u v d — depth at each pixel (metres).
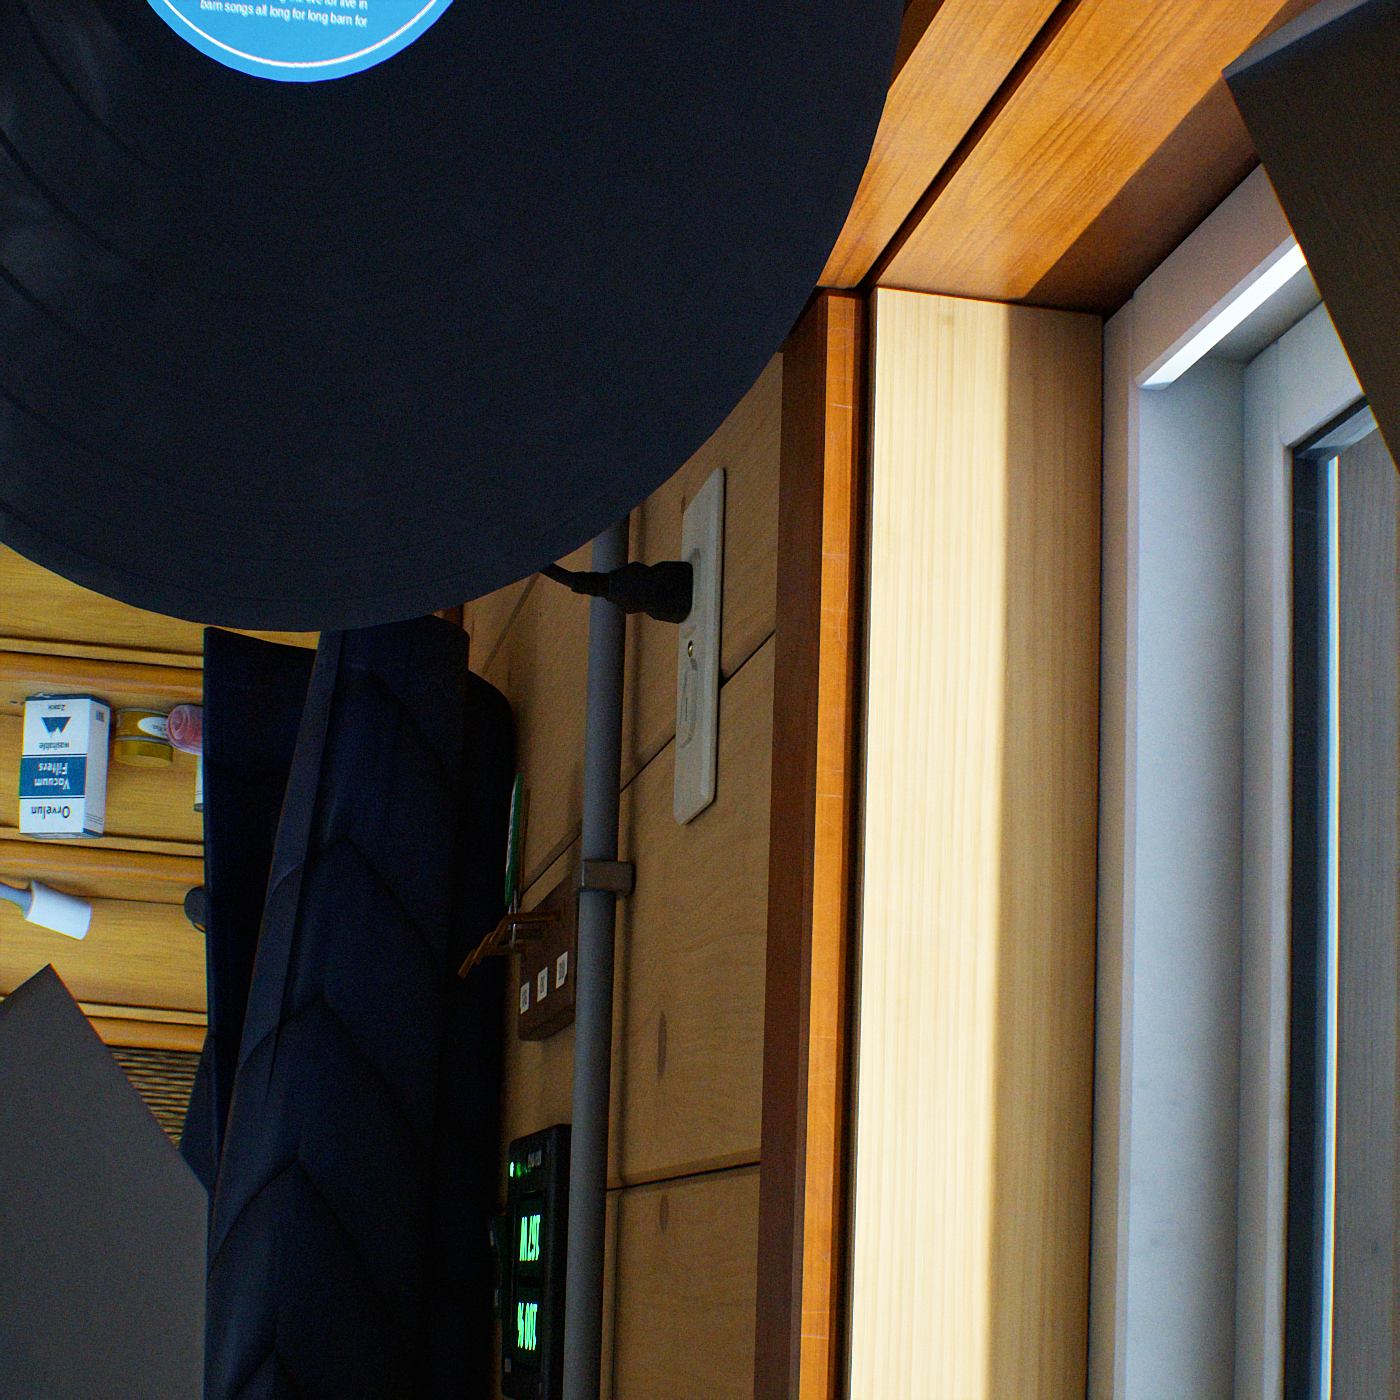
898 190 0.875
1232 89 0.075
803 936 0.930
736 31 0.653
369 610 0.628
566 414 0.639
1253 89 0.071
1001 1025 0.931
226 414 0.624
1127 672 0.928
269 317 0.627
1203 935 0.919
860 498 0.953
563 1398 1.363
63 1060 0.101
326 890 1.797
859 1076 0.919
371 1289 1.779
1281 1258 0.877
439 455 0.633
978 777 0.941
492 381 0.637
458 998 1.884
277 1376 1.742
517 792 1.601
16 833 4.234
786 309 0.651
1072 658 0.953
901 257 0.931
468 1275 1.872
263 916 1.821
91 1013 4.475
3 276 0.616
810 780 0.937
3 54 0.619
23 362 0.616
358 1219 1.776
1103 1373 0.907
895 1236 0.915
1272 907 0.894
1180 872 0.920
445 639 1.834
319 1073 1.777
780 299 0.651
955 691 0.943
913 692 0.940
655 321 0.645
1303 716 0.899
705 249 0.648
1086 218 0.888
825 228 0.654
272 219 0.629
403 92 0.636
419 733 1.822
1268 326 0.912
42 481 0.615
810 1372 0.909
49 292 0.618
